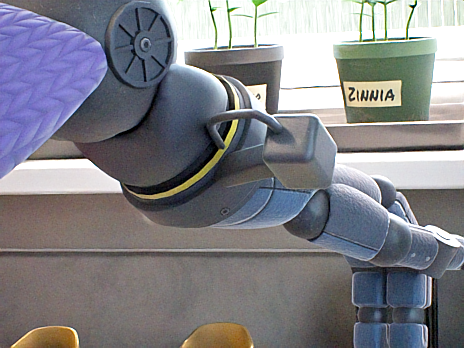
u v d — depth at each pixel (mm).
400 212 507
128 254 1035
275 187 448
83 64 367
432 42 841
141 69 385
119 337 1047
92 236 1060
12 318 1074
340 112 940
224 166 420
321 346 996
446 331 963
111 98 383
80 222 1060
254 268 1000
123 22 376
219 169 423
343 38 1056
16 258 1062
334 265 980
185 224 439
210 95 409
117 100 385
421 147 809
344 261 977
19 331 1074
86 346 1058
